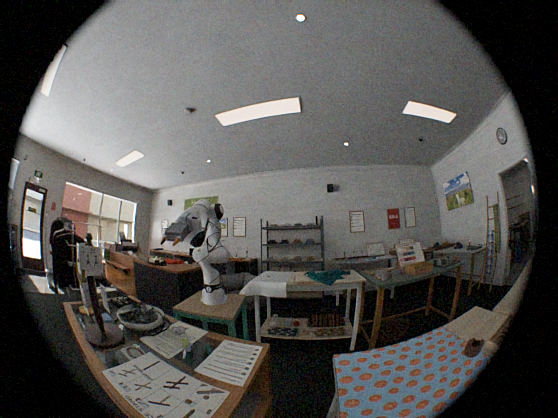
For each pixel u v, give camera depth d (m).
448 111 1.182
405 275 1.214
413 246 1.603
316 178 3.889
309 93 1.671
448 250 1.967
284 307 2.781
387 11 0.353
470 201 1.658
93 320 0.855
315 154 3.230
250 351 0.402
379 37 0.698
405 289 2.560
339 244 3.481
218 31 0.801
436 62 0.596
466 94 0.659
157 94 1.386
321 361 1.135
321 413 0.442
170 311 1.709
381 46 0.795
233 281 2.538
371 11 0.436
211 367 0.293
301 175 3.991
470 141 1.368
